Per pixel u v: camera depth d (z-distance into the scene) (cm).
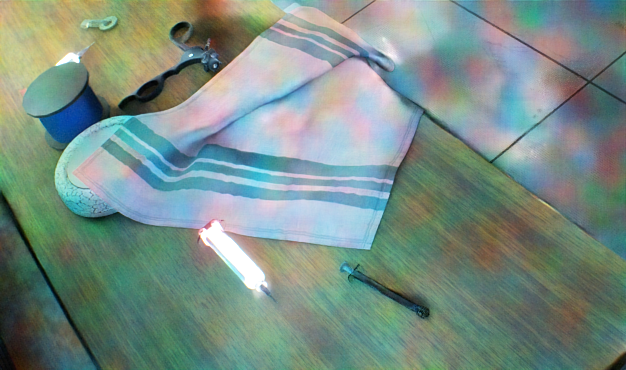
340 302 81.8
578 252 80.3
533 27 198.8
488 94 187.3
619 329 74.0
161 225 93.0
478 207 86.3
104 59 116.4
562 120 177.9
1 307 89.4
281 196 92.1
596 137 173.0
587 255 79.9
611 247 154.8
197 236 91.1
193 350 81.1
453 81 192.2
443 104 188.0
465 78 192.0
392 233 86.3
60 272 91.3
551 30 196.9
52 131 104.2
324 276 84.3
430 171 90.8
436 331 77.6
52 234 95.6
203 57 109.1
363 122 97.4
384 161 92.1
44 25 126.0
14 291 90.7
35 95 104.0
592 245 80.5
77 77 104.6
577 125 176.2
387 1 216.3
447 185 89.1
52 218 97.4
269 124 99.5
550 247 81.4
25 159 105.7
